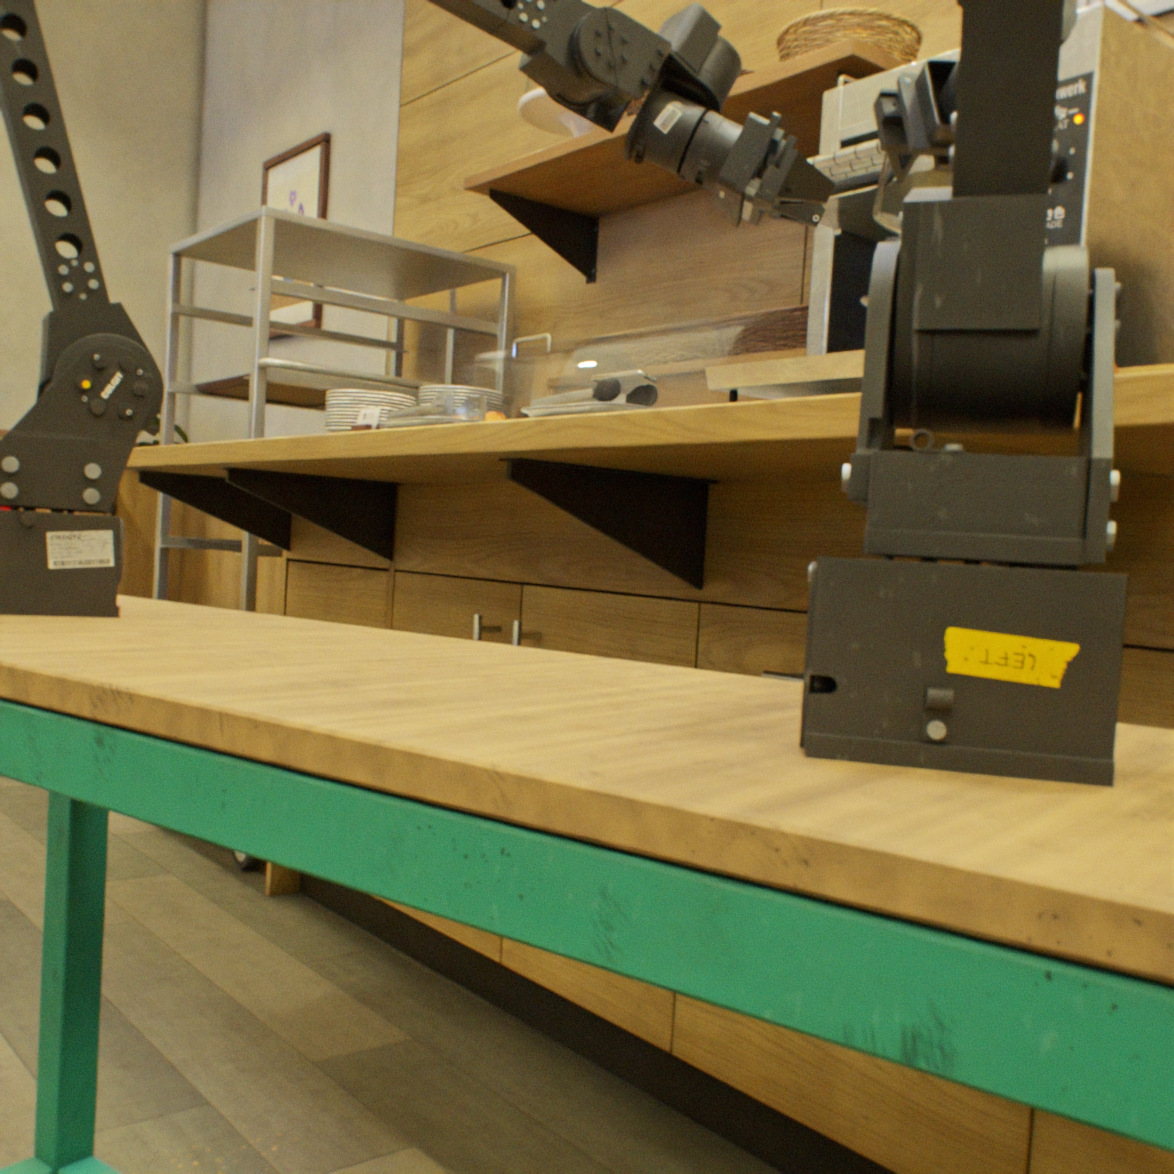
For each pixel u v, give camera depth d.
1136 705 0.989
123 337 0.787
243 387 2.560
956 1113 1.112
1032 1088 0.259
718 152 0.987
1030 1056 0.259
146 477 2.035
